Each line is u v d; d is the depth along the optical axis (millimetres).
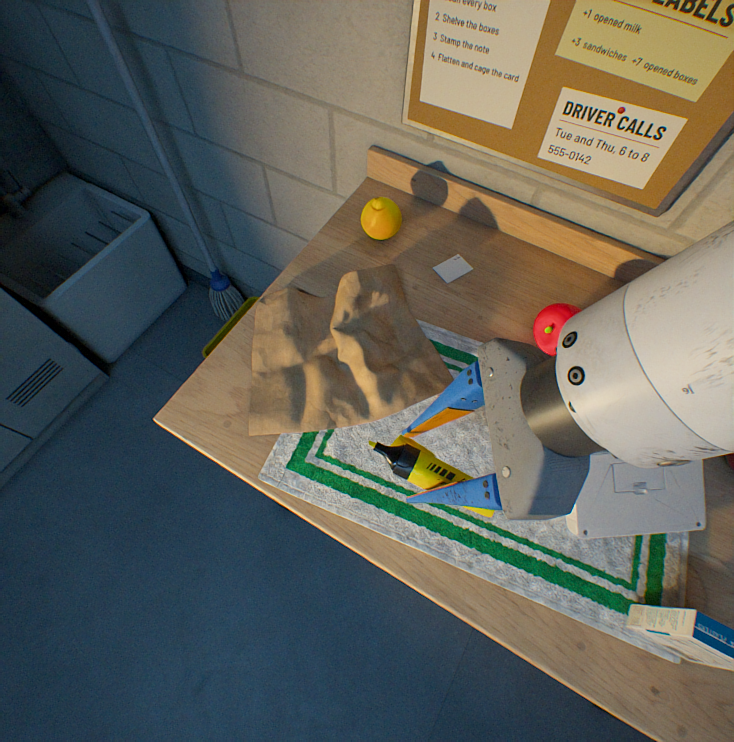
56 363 1328
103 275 1388
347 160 837
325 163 875
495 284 696
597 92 515
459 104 615
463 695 1143
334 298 668
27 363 1241
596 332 171
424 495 321
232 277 1573
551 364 209
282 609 1236
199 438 563
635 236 651
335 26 639
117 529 1333
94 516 1351
